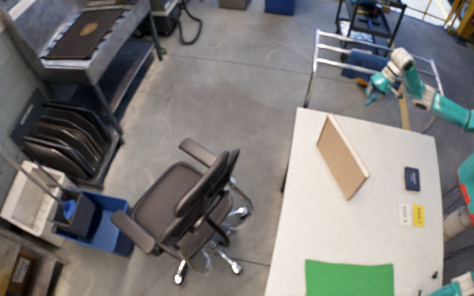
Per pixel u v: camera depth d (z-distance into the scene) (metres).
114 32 1.876
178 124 2.422
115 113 2.495
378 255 1.020
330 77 2.709
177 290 1.754
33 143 1.819
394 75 0.910
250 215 1.545
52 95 2.044
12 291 1.364
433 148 1.267
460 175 1.049
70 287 1.713
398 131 1.317
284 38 3.011
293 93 2.596
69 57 1.735
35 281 1.529
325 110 2.498
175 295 1.736
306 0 3.462
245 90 2.612
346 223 1.091
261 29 3.093
